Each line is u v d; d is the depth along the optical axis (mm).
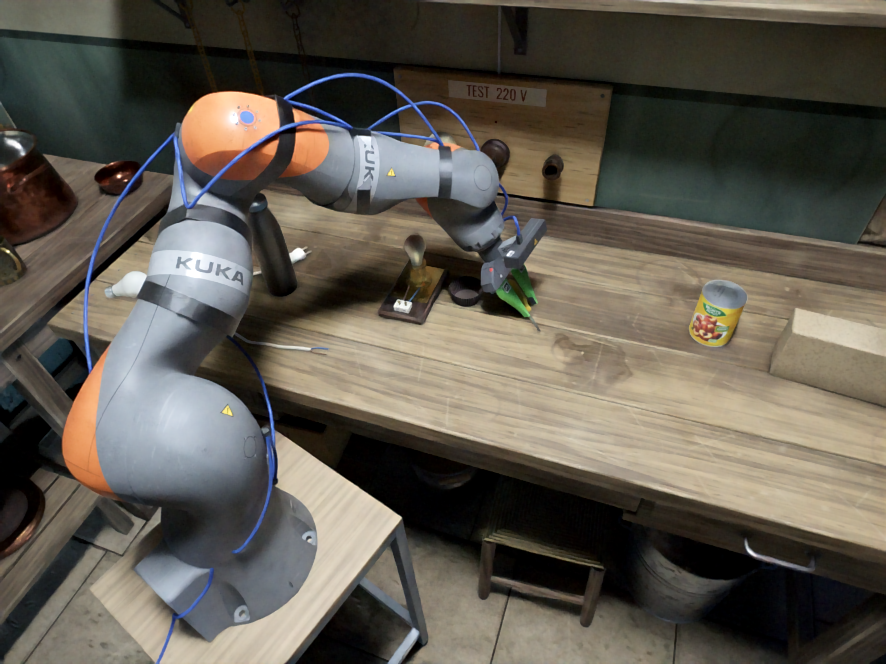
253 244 1187
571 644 1556
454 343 1160
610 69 1085
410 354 1151
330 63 1273
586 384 1071
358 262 1350
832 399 1016
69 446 726
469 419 1034
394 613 1531
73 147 1766
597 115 1129
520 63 1133
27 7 1450
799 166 1090
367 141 924
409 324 1204
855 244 1157
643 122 1132
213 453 710
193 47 1365
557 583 1666
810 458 942
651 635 1559
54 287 1363
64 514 1665
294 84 1342
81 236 1488
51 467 1861
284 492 1035
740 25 966
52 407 1447
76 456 718
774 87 1013
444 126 1259
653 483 929
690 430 991
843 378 995
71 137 1737
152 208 1591
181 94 1477
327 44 1244
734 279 1236
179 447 692
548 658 1537
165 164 1679
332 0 1173
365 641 1592
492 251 1113
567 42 1077
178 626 956
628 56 1058
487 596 1634
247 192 860
